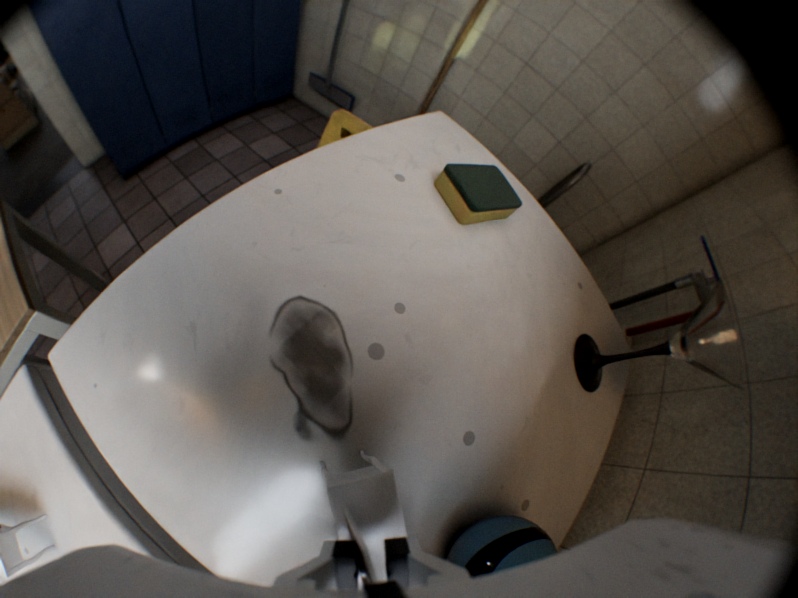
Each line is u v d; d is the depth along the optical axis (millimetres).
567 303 280
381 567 115
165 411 155
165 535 163
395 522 121
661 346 171
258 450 168
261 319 184
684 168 335
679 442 191
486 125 797
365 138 244
